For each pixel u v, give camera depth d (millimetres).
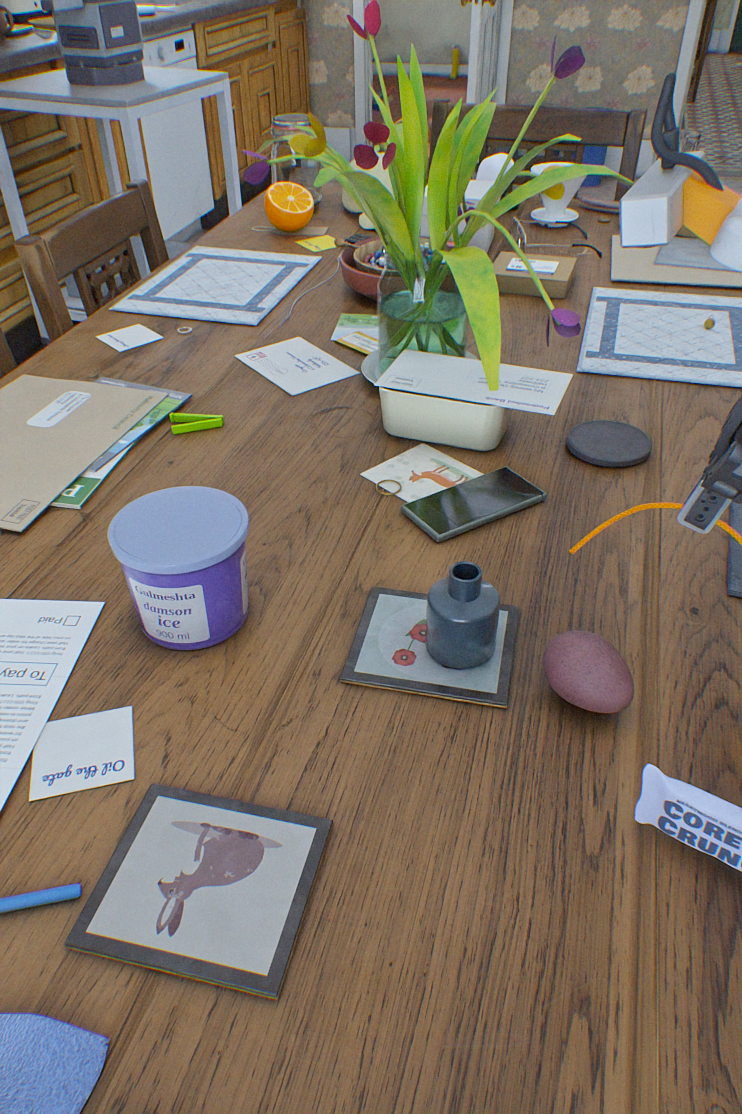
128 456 1026
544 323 1337
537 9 4584
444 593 706
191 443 1050
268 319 1366
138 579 706
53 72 2727
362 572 841
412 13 7639
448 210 1113
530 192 1073
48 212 2944
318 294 1452
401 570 842
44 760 658
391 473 985
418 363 1068
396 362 1071
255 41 4308
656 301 1389
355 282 1391
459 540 881
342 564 852
